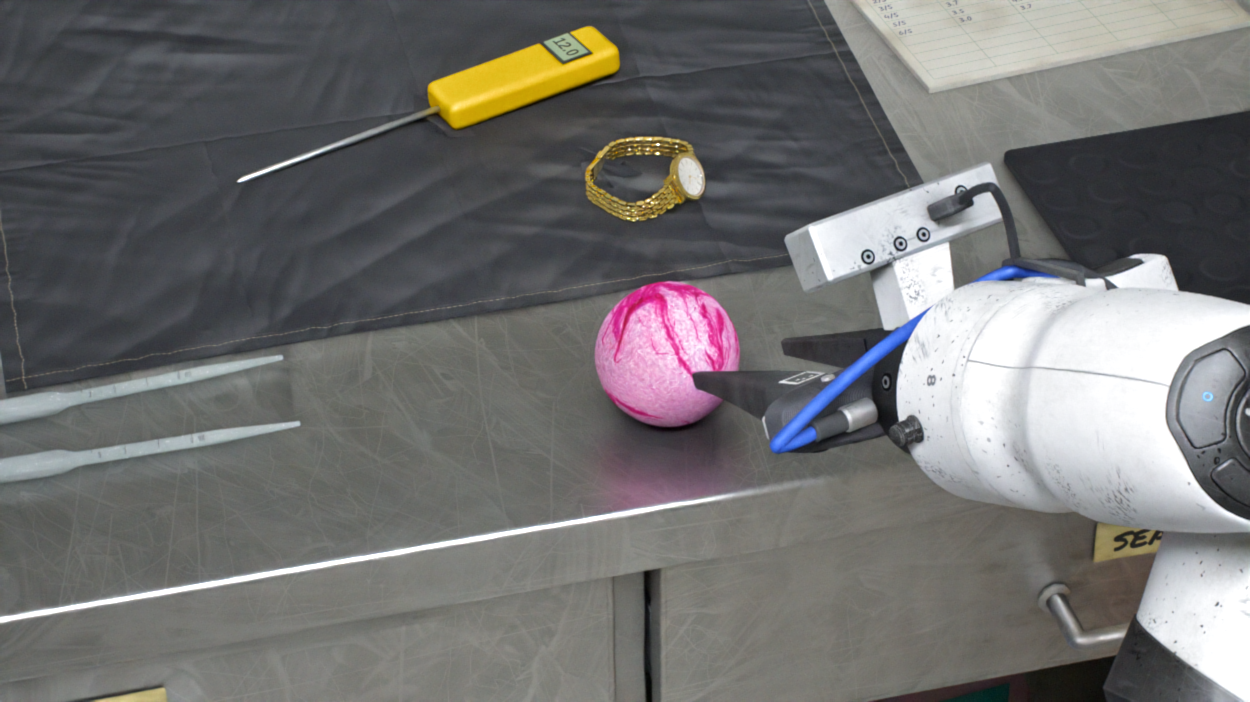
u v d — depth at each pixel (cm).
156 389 143.1
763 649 145.1
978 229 116.8
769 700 147.3
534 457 138.4
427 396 142.4
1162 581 107.8
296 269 151.0
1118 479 101.0
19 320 147.7
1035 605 148.0
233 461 138.4
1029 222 153.9
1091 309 104.2
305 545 133.4
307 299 148.8
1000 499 110.3
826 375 118.3
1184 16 170.1
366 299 148.7
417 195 156.3
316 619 134.2
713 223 153.8
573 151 159.8
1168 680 105.5
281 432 140.2
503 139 160.9
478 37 169.8
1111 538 146.3
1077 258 150.5
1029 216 154.3
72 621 130.7
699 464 137.9
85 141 161.2
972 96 164.1
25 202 156.4
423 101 163.5
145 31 170.8
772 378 122.3
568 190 156.7
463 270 150.6
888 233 115.0
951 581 145.5
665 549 137.0
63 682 135.0
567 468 137.7
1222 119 161.0
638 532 135.9
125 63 167.9
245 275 150.6
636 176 157.6
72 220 154.9
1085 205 154.4
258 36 170.2
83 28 171.1
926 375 110.7
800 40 169.1
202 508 135.7
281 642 136.8
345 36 170.0
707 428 140.1
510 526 134.4
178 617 132.1
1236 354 98.7
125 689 136.2
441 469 137.8
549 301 148.5
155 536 134.1
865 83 165.2
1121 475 100.8
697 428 140.1
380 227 153.9
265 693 138.5
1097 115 162.3
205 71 167.0
